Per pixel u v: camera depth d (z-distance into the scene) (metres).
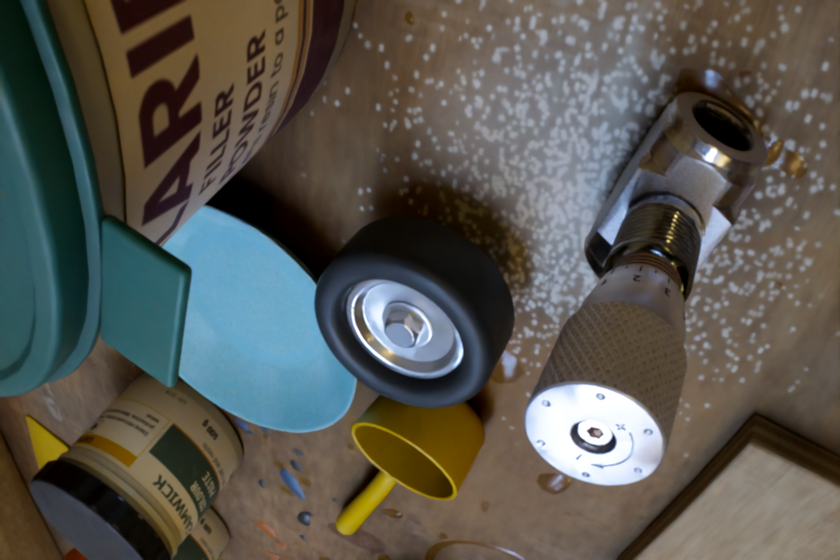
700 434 0.258
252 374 0.339
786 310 0.215
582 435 0.136
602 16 0.190
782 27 0.170
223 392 0.342
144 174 0.144
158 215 0.160
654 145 0.179
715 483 0.248
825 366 0.220
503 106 0.218
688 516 0.264
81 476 0.329
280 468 0.397
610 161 0.214
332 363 0.309
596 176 0.219
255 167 0.275
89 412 0.471
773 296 0.215
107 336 0.145
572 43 0.198
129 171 0.138
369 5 0.217
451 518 0.356
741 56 0.179
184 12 0.140
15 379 0.160
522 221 0.238
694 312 0.231
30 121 0.107
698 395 0.249
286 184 0.273
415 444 0.265
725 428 0.252
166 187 0.155
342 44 0.224
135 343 0.141
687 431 0.260
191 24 0.143
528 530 0.335
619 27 0.190
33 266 0.125
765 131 0.188
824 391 0.225
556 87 0.208
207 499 0.376
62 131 0.114
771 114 0.184
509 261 0.251
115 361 0.411
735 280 0.218
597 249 0.200
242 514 0.454
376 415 0.277
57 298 0.129
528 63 0.207
